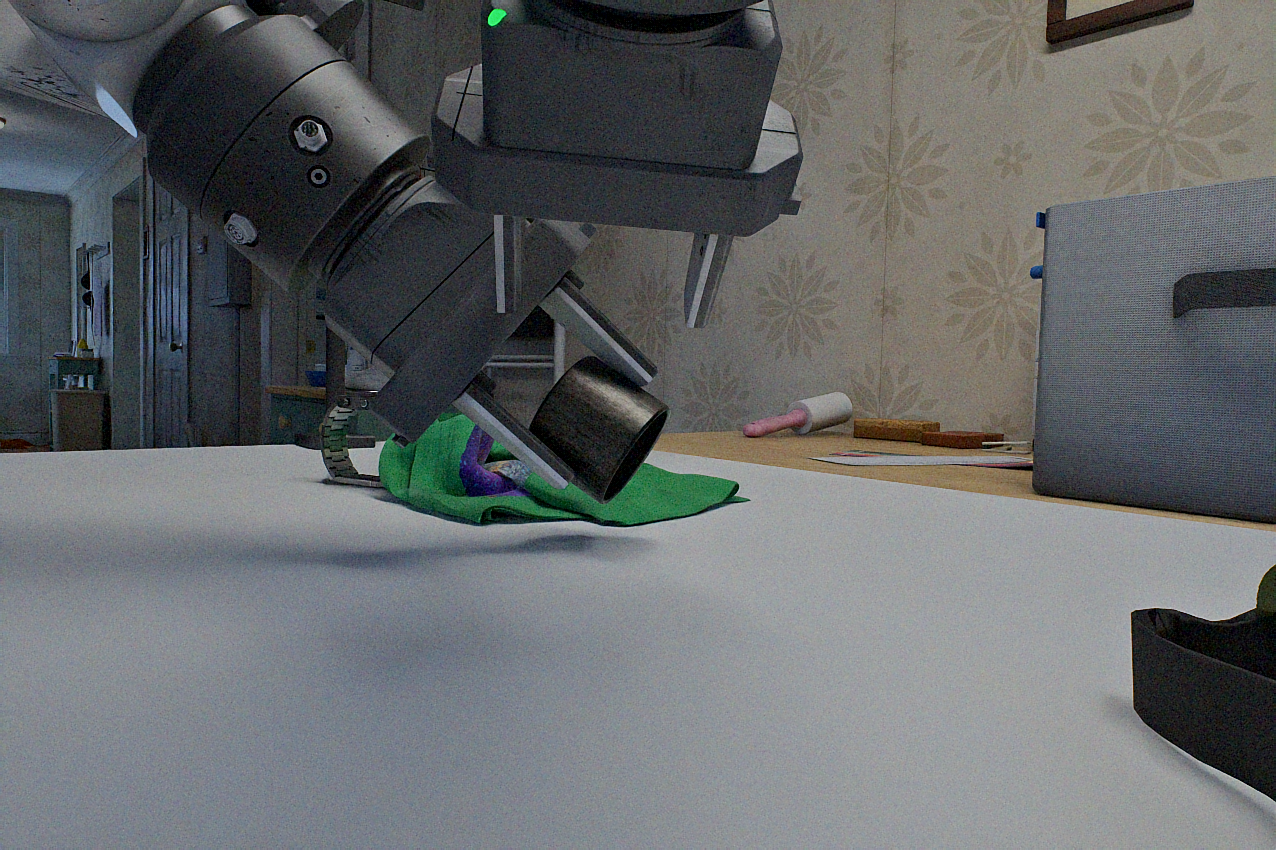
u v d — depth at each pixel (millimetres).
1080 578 358
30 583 306
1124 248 635
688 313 338
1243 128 1020
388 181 338
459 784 166
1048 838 152
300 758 176
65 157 6732
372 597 299
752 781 171
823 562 376
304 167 315
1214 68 1042
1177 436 610
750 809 160
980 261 1272
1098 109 1144
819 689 222
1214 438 593
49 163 6954
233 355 4212
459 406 377
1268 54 1000
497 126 256
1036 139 1207
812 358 1511
